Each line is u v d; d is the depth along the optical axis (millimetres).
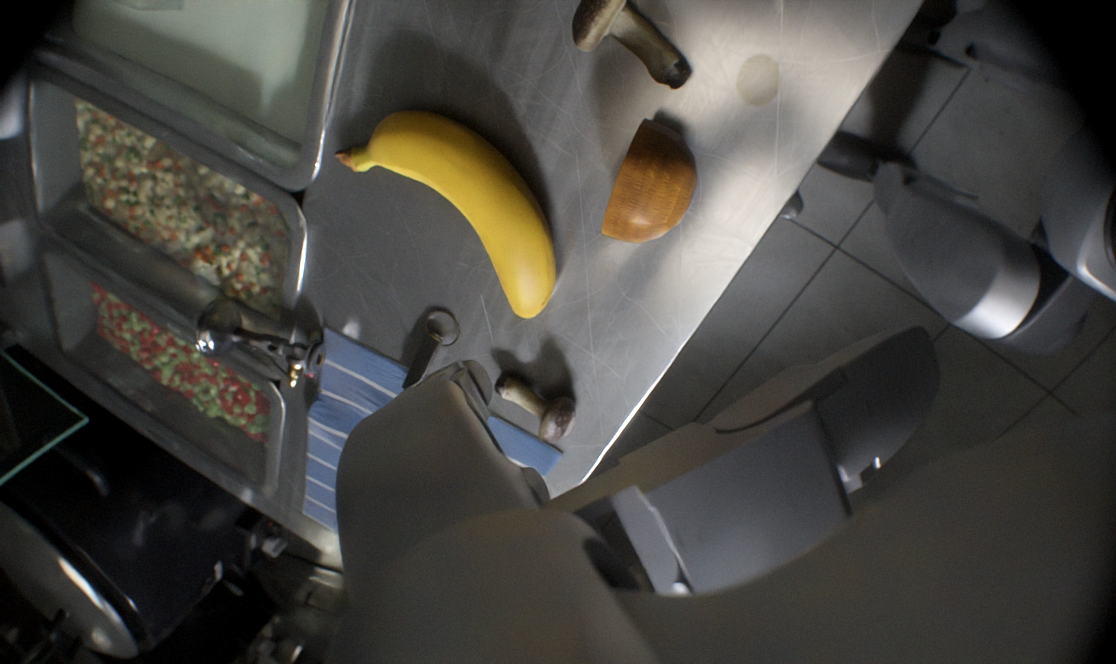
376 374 410
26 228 467
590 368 347
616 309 319
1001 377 1080
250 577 1043
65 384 813
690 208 275
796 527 98
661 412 1417
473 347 368
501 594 53
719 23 226
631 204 231
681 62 228
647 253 295
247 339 392
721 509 96
